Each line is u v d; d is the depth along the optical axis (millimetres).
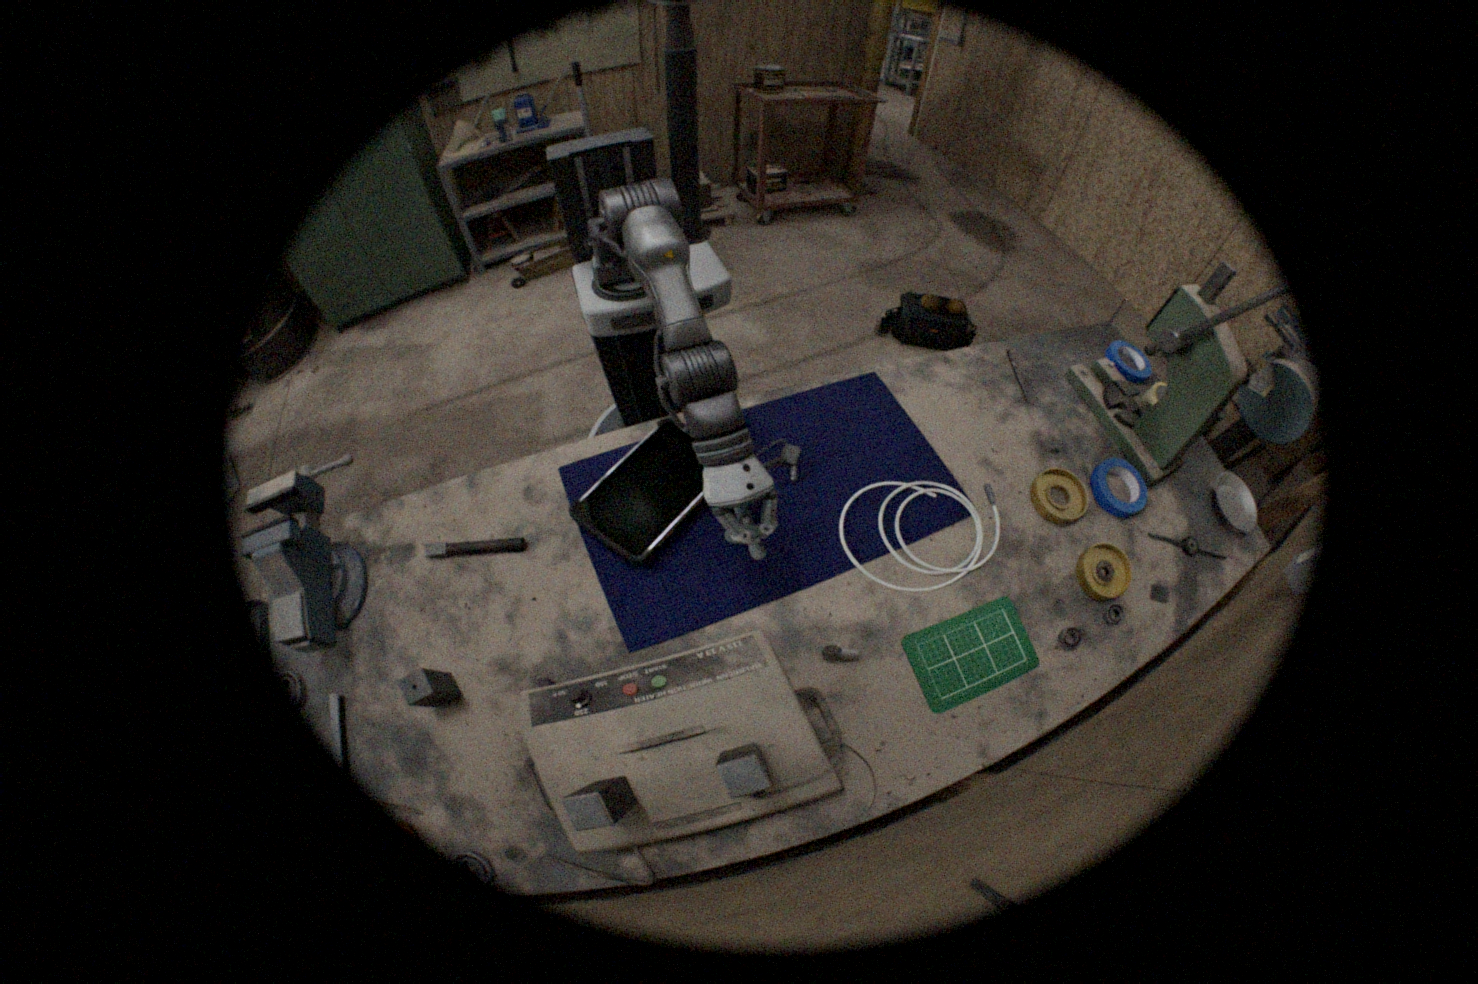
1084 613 656
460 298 2219
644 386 1325
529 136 1735
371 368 1960
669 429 745
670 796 444
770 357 2049
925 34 4122
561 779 441
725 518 525
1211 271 1861
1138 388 913
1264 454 1903
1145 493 744
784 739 488
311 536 542
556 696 514
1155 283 2276
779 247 2472
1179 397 671
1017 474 778
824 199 2491
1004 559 700
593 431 1545
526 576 649
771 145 2603
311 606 485
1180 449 703
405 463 1703
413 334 2081
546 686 530
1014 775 461
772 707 508
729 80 2075
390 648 565
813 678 604
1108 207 2325
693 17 1621
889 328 2185
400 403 1855
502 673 573
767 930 262
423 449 1742
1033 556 704
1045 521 736
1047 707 581
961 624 645
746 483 510
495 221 2204
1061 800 332
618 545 642
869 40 1855
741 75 2062
